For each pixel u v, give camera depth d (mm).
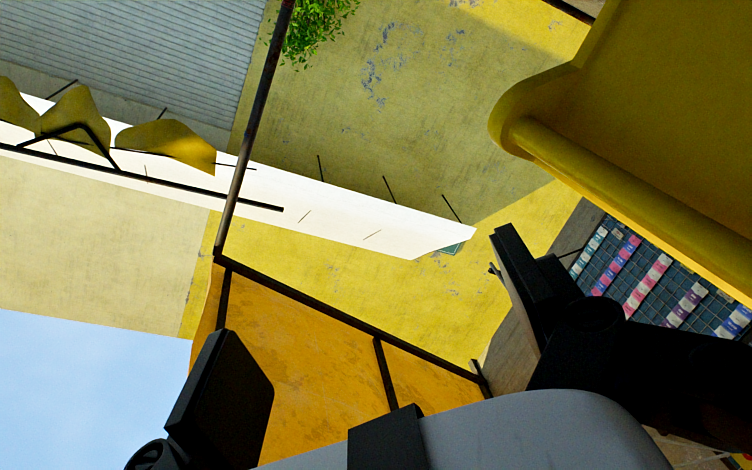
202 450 117
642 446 62
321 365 2164
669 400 84
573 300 106
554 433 66
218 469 120
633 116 965
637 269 2236
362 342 2667
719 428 79
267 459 1573
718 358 79
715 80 842
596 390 78
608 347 84
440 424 76
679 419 87
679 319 1978
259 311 2234
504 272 124
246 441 133
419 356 2889
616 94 1004
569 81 1073
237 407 135
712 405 78
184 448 117
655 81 936
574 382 81
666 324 2022
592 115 1047
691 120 867
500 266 132
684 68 891
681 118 883
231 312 2132
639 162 940
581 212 2729
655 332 90
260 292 2410
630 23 1000
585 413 68
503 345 3085
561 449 64
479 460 67
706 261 709
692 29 889
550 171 1124
